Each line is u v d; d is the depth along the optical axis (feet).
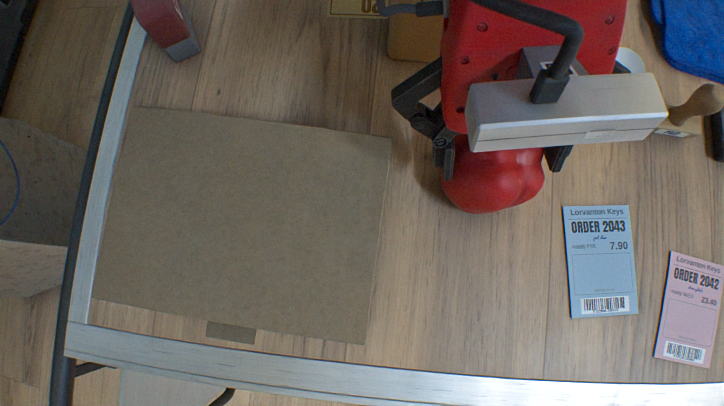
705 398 1.076
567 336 1.116
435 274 1.147
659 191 1.185
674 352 1.095
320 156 0.938
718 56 1.221
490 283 1.142
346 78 1.248
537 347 1.112
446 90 0.745
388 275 1.147
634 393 1.085
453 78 0.709
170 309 0.880
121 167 0.936
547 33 0.615
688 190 1.185
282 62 1.258
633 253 1.146
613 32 0.615
